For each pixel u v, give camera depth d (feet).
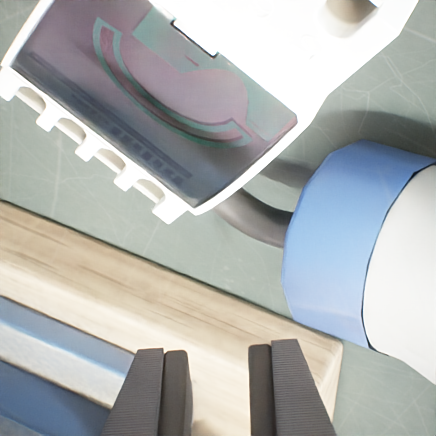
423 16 0.787
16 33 1.009
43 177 1.164
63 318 1.206
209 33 0.614
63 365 1.211
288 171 0.978
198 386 1.179
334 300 0.811
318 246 0.808
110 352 1.185
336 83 0.625
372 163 0.822
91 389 1.223
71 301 1.169
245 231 0.921
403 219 0.786
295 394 0.304
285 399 0.303
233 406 1.177
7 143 1.148
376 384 1.166
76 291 1.163
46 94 0.708
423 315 0.765
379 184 0.808
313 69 0.625
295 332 1.133
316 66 0.623
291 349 0.327
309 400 0.301
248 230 0.918
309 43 0.613
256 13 0.614
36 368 1.248
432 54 0.808
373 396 1.186
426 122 0.860
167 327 1.137
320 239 0.808
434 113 0.850
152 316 1.144
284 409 0.298
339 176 0.822
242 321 1.140
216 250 1.118
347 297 0.804
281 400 0.302
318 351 1.120
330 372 1.115
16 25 1.000
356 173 0.820
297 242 0.816
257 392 0.312
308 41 0.612
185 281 1.168
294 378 0.312
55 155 1.124
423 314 0.765
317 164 0.954
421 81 0.832
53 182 1.163
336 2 0.613
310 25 0.603
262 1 0.606
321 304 0.821
